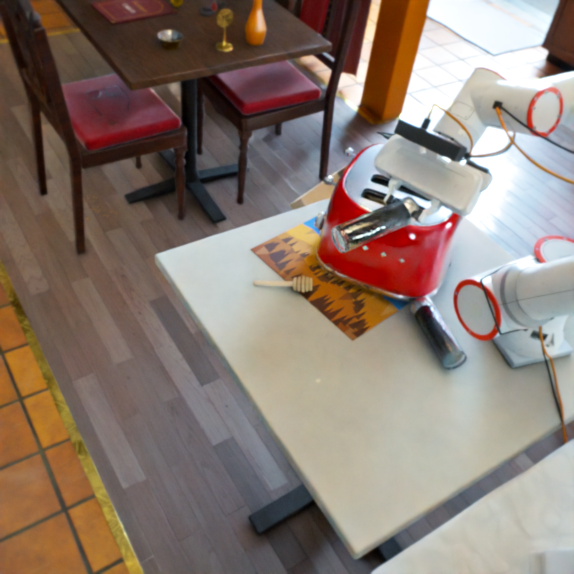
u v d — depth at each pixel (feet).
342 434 3.720
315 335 4.231
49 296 7.470
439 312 4.499
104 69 11.322
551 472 3.665
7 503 5.712
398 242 4.177
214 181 9.352
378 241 4.226
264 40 7.248
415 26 9.986
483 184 3.552
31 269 7.744
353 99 11.483
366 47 13.053
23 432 6.215
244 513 5.868
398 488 3.515
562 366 4.262
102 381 6.719
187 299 4.342
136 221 8.557
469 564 3.255
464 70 12.765
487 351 4.288
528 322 3.550
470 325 3.856
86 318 7.295
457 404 3.955
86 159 7.215
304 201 8.299
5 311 7.248
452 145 3.375
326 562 5.631
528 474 3.629
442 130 3.621
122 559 5.479
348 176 4.414
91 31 6.968
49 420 6.335
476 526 3.390
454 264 4.875
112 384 6.706
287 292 4.484
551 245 3.962
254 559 5.585
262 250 4.753
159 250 8.207
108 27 7.078
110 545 5.545
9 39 7.176
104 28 7.051
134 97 7.842
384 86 10.678
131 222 8.532
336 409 3.838
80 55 11.590
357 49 11.385
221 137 10.183
